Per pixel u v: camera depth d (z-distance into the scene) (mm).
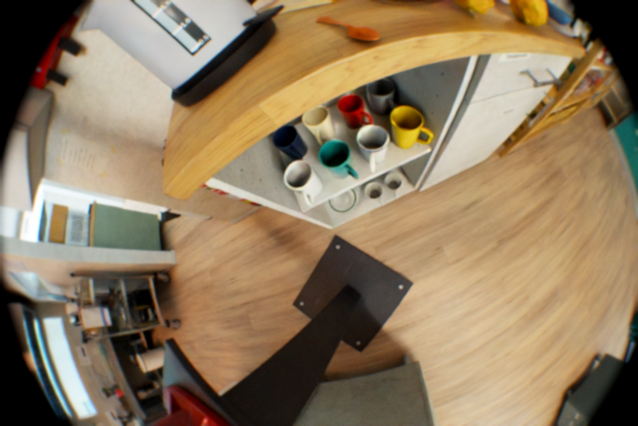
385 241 940
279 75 125
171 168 157
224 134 137
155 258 1219
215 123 140
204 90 146
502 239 738
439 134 379
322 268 1006
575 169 500
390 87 444
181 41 83
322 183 537
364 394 617
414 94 375
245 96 133
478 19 73
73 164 183
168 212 961
